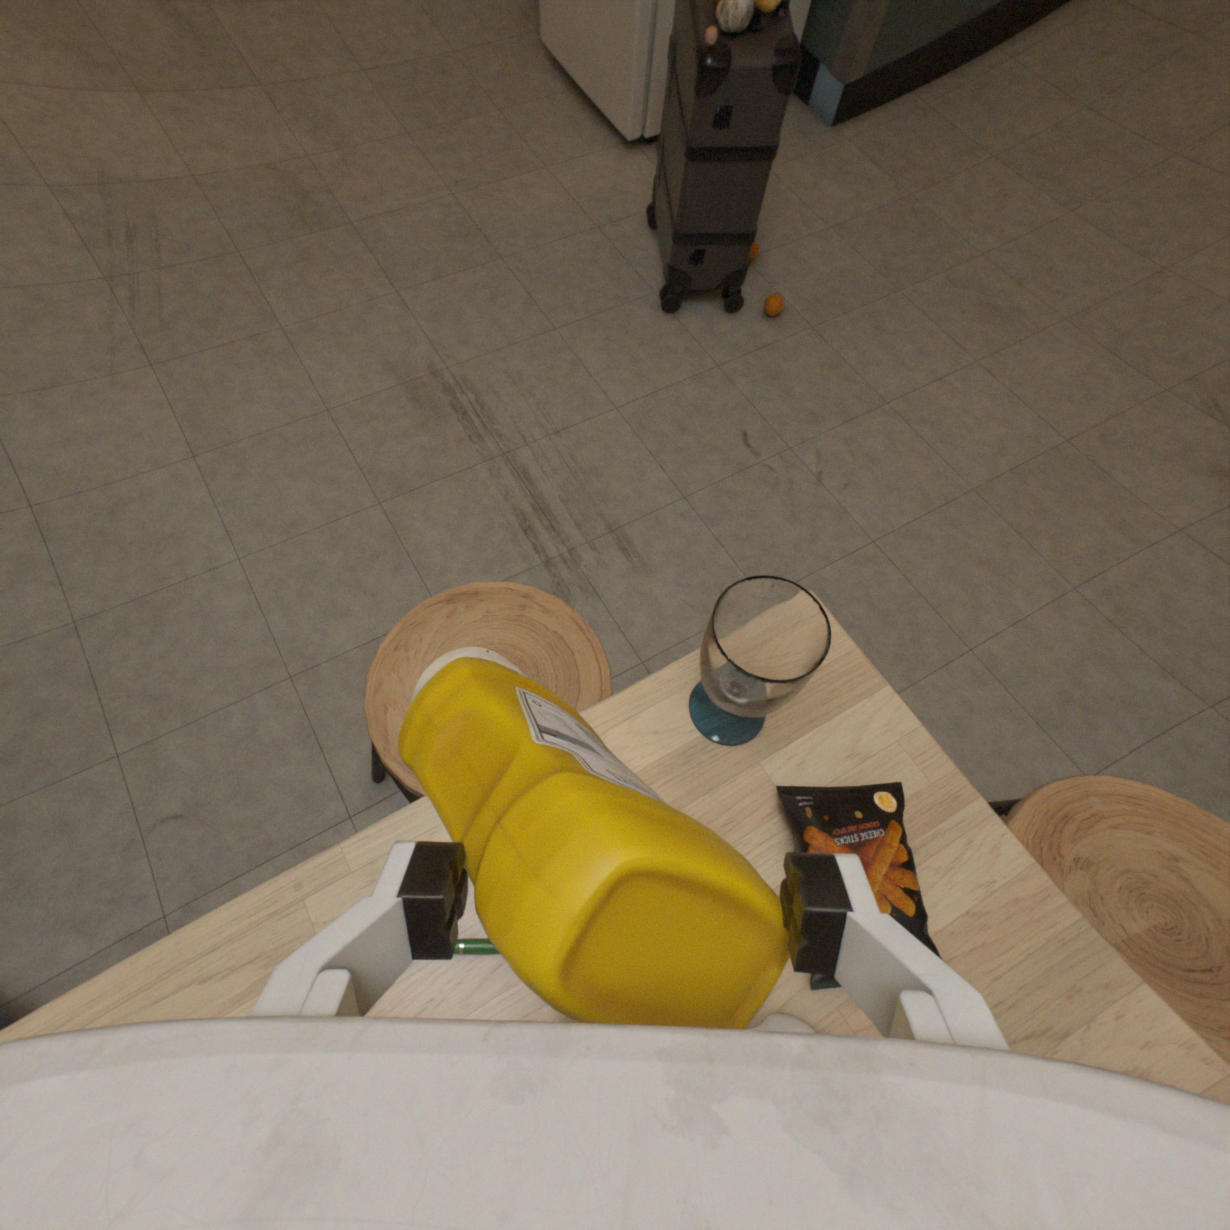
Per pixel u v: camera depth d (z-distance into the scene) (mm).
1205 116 2345
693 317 1940
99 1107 104
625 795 151
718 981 157
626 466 1692
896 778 597
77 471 1598
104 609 1449
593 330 1897
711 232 1758
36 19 2232
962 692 1465
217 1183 96
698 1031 111
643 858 136
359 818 1286
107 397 1698
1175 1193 99
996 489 1717
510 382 1796
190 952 512
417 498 1616
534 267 1998
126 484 1590
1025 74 2485
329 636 1447
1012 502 1701
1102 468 1761
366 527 1573
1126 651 1530
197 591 1479
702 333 1913
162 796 1287
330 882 537
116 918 1198
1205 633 1559
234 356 1782
